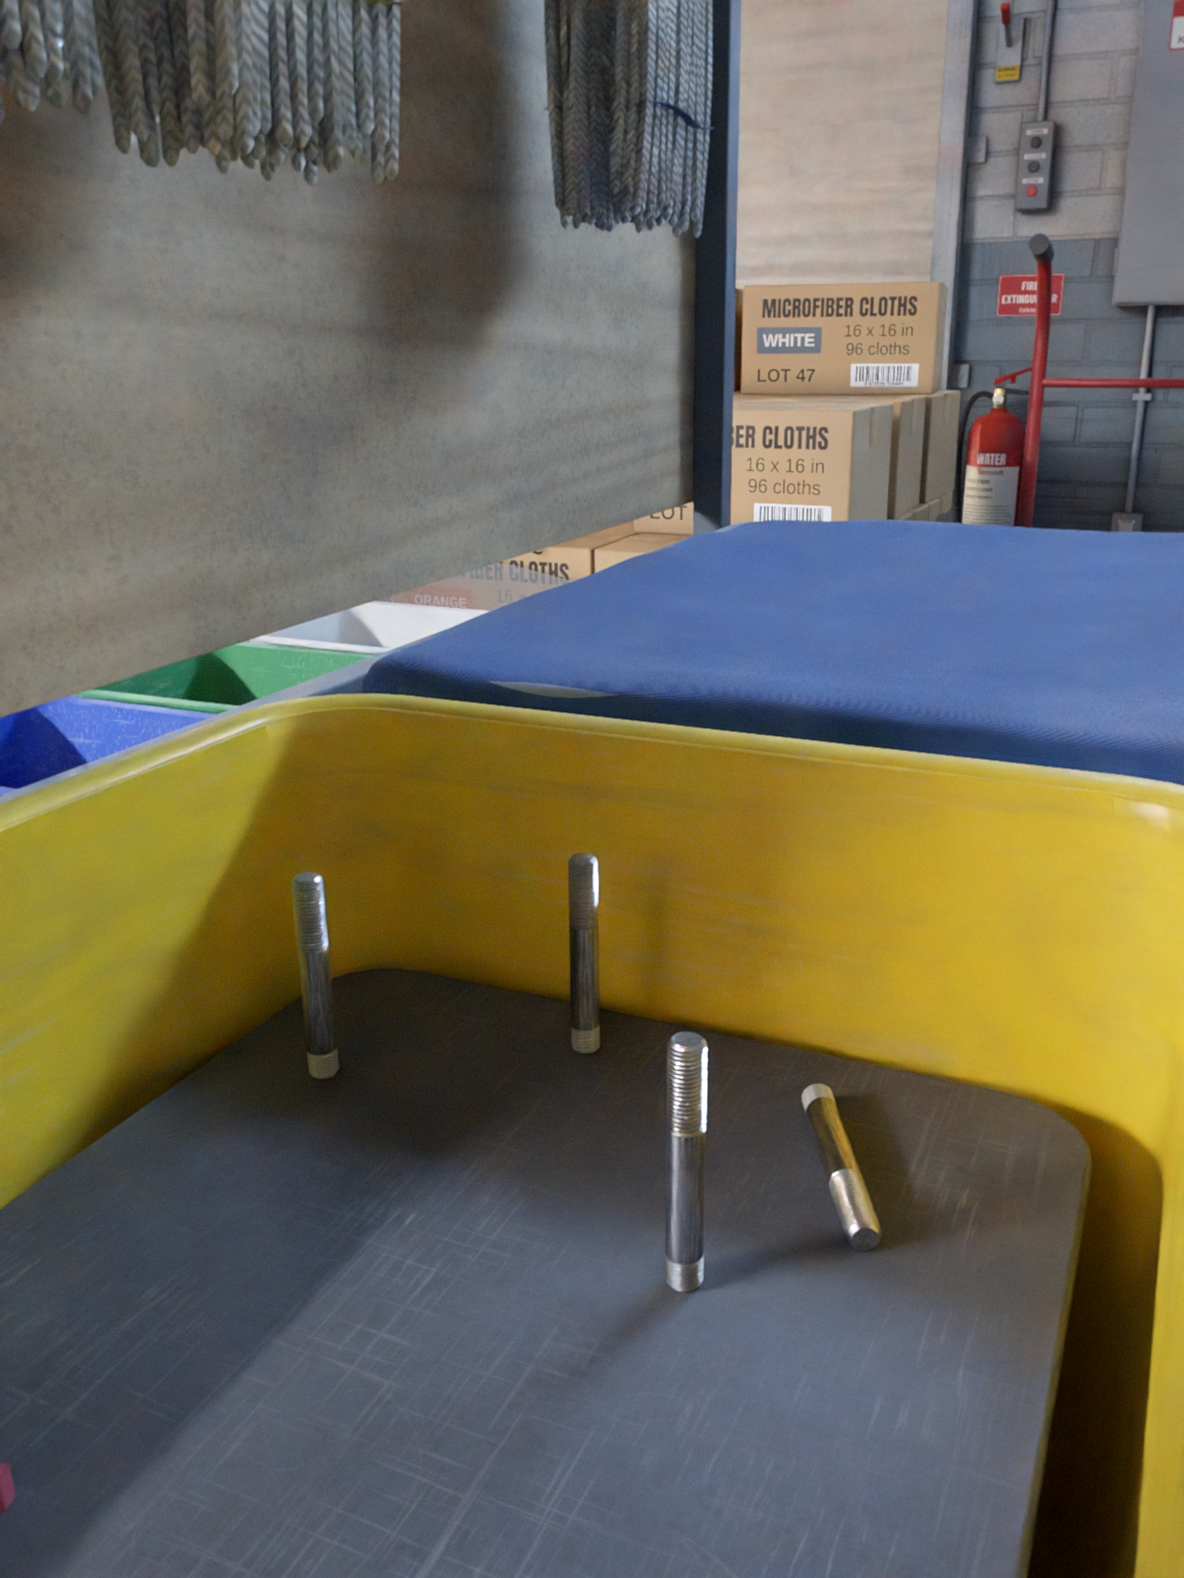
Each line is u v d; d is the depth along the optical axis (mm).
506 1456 470
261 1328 533
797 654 971
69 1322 537
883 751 730
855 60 3384
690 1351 518
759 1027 788
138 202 782
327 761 848
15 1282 561
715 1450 472
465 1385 503
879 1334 526
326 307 957
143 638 830
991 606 1162
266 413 911
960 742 760
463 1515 447
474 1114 679
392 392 1046
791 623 1090
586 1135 660
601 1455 470
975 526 1558
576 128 1100
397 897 874
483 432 1184
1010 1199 608
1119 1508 565
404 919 877
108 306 771
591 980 719
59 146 726
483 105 1117
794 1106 683
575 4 1073
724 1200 609
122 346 785
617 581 1208
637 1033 757
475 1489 457
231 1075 718
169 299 815
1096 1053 706
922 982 739
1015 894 704
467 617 1903
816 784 735
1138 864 672
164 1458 471
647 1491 456
